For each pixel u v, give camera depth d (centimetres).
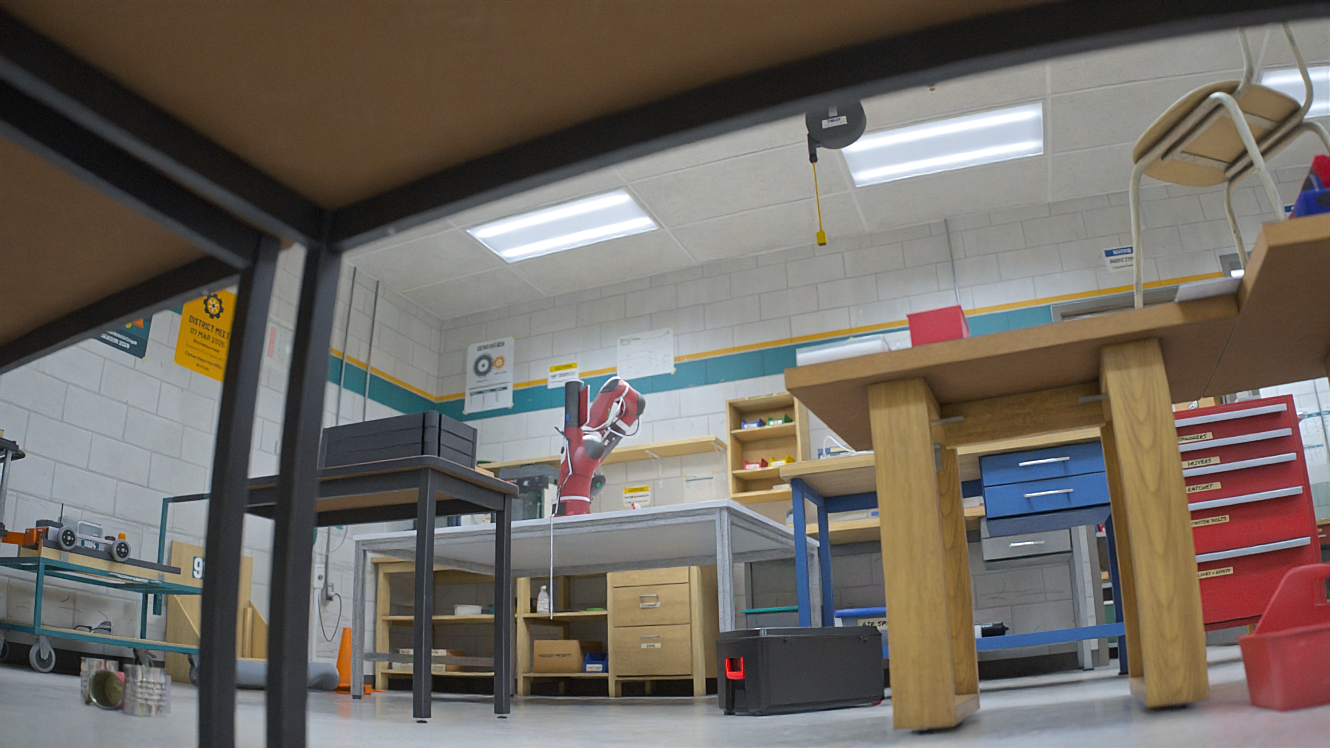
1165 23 67.2
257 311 105.8
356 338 580.3
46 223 99.1
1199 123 156.2
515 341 648.2
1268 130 157.8
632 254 590.2
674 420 580.6
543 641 508.6
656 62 82.0
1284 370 173.0
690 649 465.9
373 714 245.6
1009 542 428.5
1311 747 68.5
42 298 121.0
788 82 81.5
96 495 365.5
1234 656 305.3
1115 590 313.1
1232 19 64.9
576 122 91.0
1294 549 253.1
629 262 601.5
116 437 382.7
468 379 654.2
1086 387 176.4
